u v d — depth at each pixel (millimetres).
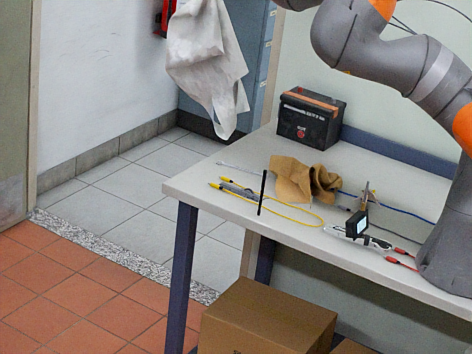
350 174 2510
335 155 2607
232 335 2553
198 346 2630
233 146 2578
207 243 3630
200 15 2412
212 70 2473
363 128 2670
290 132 2651
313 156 2583
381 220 2300
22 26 3204
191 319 3173
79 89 3798
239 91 2548
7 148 3365
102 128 4040
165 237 3632
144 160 4202
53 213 3688
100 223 3665
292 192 2368
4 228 3509
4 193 3436
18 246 3440
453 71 1863
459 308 1999
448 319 2737
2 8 3080
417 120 2568
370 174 2525
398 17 2489
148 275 3379
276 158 2430
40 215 3659
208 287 3358
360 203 2367
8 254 3383
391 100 2590
